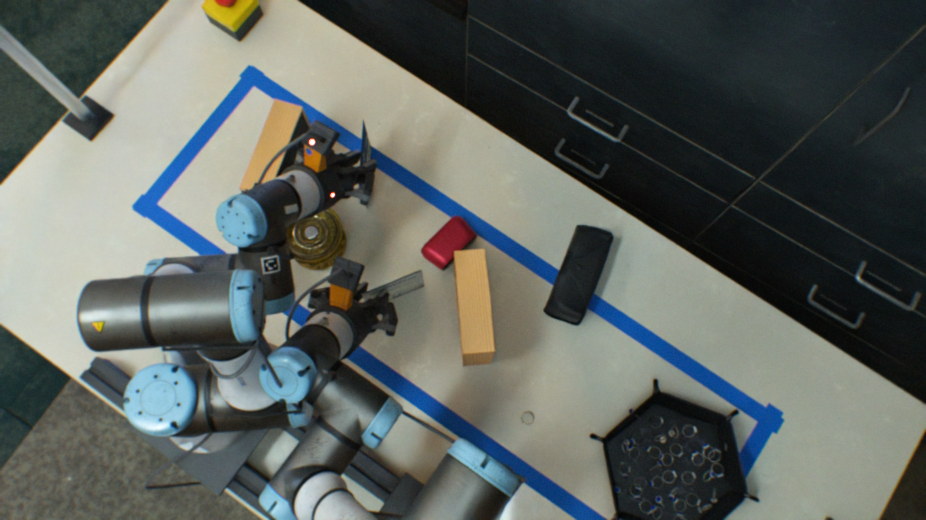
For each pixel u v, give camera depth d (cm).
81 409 198.2
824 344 124.9
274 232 96.6
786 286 157.5
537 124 156.7
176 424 95.6
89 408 198.3
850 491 119.3
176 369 97.4
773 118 111.3
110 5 227.2
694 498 118.0
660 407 121.3
